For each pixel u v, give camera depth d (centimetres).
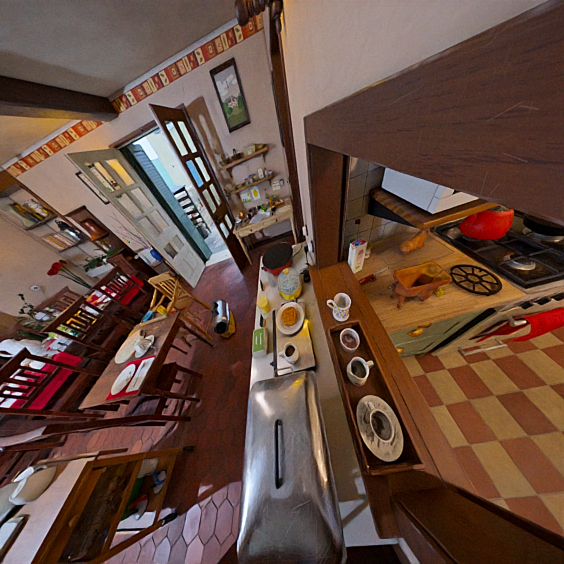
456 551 19.0
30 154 196.8
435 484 34.8
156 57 151.7
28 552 59.1
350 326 63.8
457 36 9.1
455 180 9.8
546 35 5.7
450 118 9.4
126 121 188.0
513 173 7.3
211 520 102.1
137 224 213.3
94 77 140.2
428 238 91.7
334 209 69.3
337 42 22.7
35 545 59.9
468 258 75.2
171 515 105.6
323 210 69.0
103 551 72.9
